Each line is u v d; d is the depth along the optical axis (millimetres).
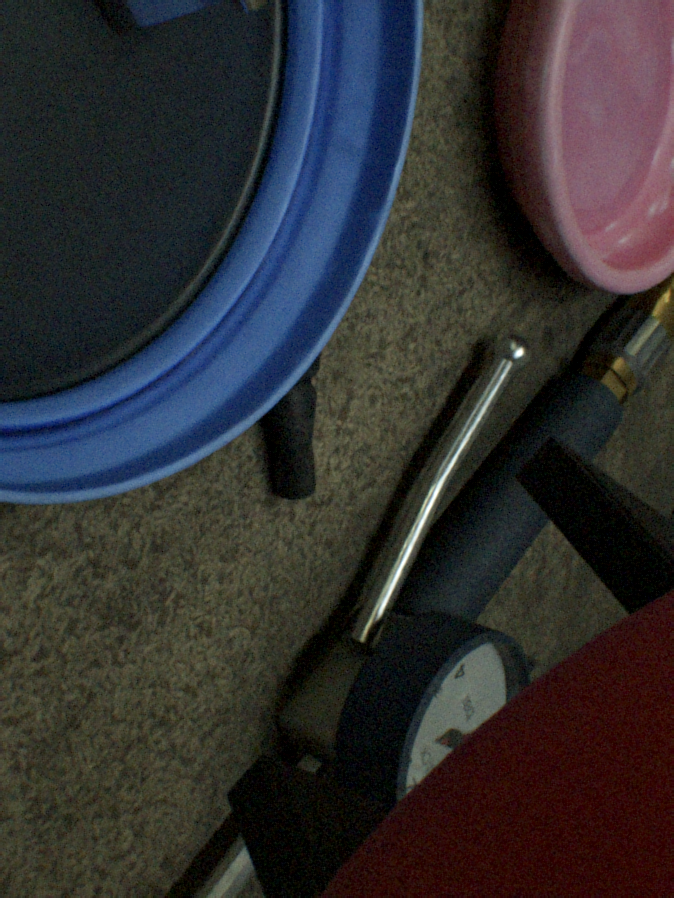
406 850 73
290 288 325
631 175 459
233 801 107
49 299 290
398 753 348
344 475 387
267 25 324
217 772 371
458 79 389
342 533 392
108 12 280
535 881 65
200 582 350
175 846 364
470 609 406
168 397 306
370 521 401
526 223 432
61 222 287
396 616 396
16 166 275
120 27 283
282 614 378
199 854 372
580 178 434
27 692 312
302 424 347
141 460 289
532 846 67
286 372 310
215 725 366
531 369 453
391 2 320
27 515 302
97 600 323
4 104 269
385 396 394
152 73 297
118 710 336
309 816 105
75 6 277
